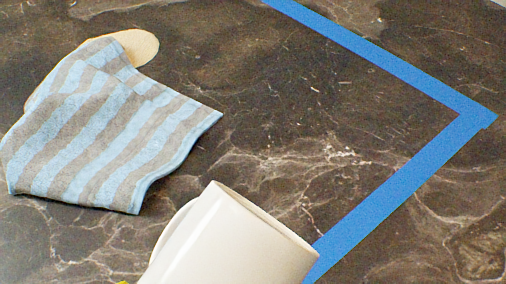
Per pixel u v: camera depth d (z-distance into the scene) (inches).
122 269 25.18
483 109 29.79
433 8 35.63
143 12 37.23
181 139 29.19
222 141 29.58
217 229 13.91
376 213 26.15
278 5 36.66
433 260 24.39
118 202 26.72
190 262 13.94
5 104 32.60
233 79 32.48
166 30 35.80
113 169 27.99
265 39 34.55
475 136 28.66
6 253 26.03
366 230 25.62
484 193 26.39
